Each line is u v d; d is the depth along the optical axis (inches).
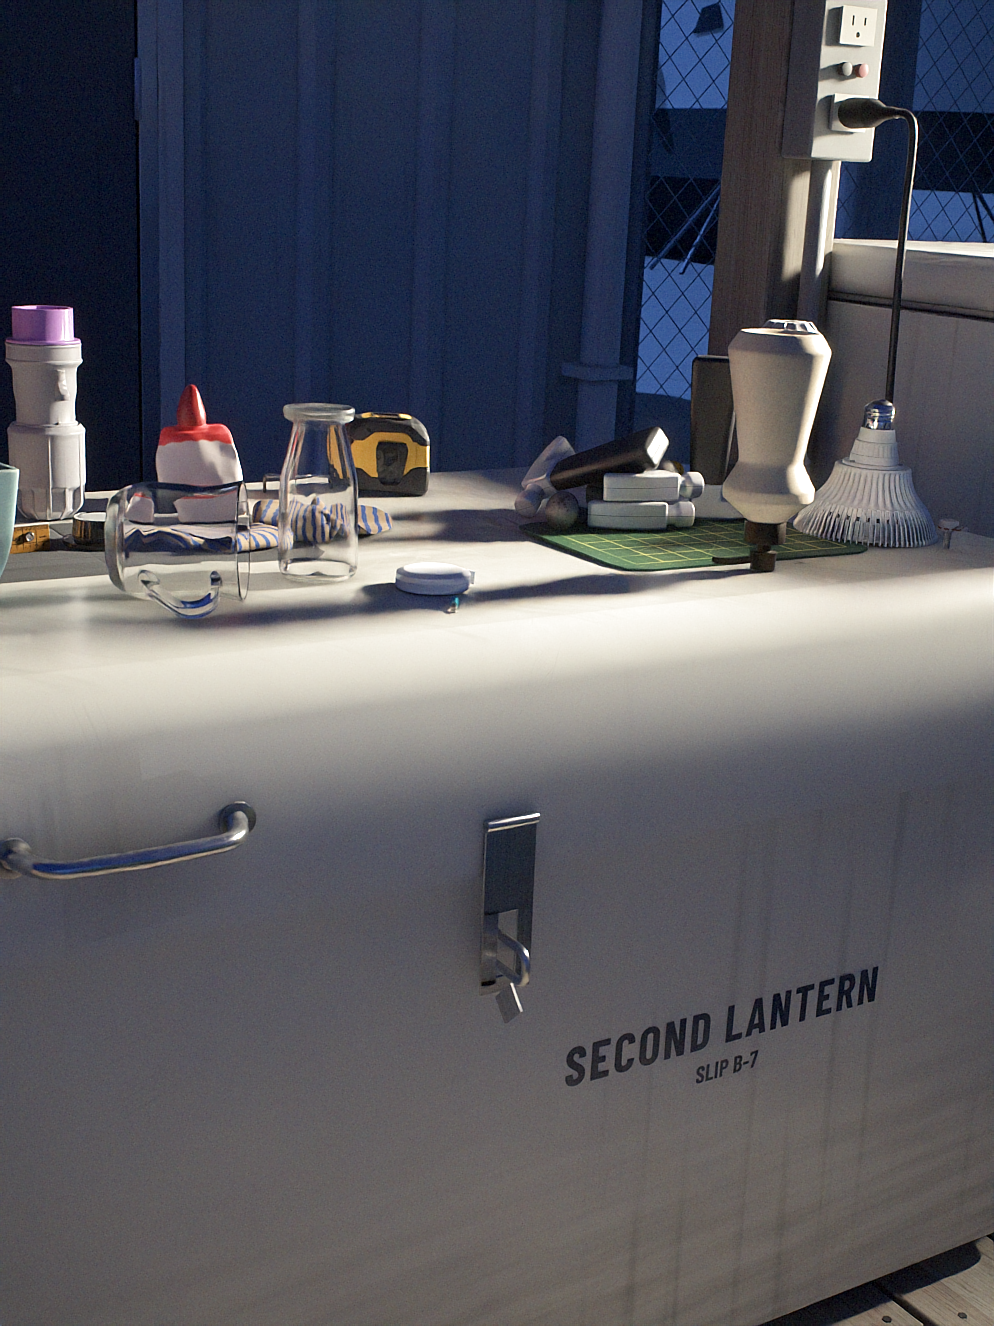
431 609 45.30
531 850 43.93
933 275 67.55
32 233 116.28
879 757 50.07
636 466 56.02
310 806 40.31
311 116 124.61
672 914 48.62
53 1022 39.23
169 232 120.91
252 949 41.54
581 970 47.35
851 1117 55.17
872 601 49.83
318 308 128.66
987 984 57.08
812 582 50.39
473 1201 47.50
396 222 131.29
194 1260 43.06
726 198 71.64
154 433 124.39
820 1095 54.08
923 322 68.27
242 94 122.35
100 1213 41.24
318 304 128.58
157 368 123.23
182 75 118.49
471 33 130.44
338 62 125.49
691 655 45.82
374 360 133.40
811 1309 58.25
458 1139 46.61
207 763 38.74
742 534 56.46
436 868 42.69
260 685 39.77
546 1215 49.13
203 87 120.23
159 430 124.53
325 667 40.78
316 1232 44.87
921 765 51.14
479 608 45.62
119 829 37.85
